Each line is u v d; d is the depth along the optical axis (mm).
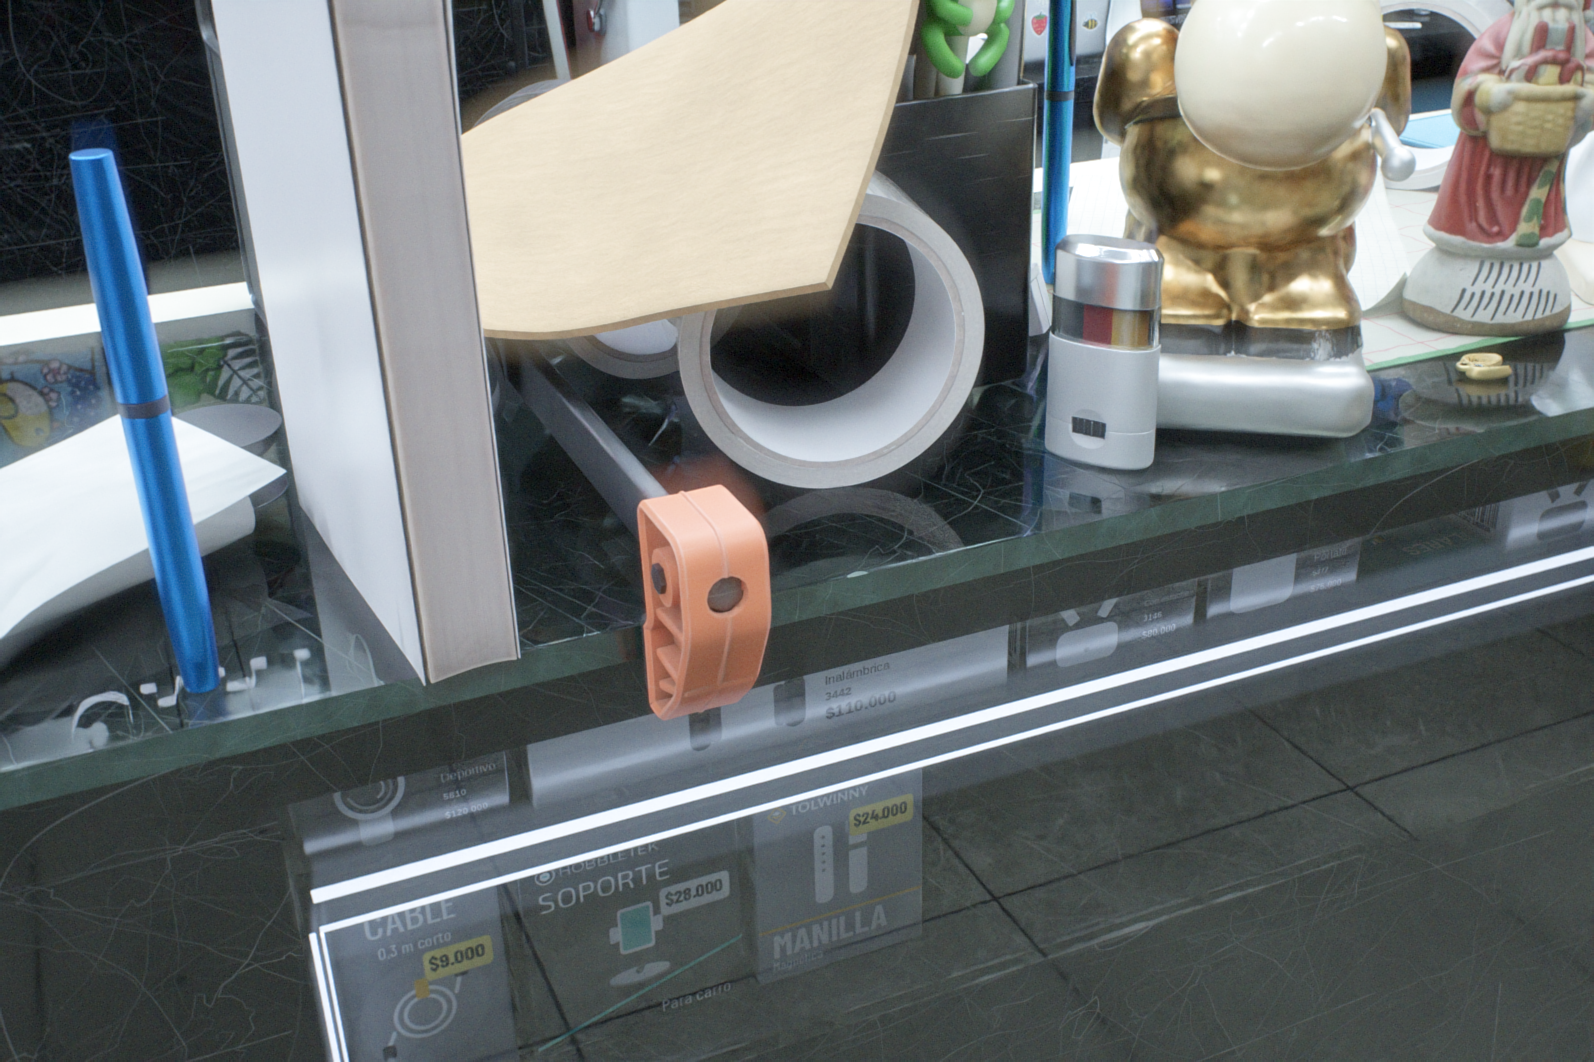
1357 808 662
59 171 1427
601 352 602
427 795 494
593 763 515
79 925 435
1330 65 498
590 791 519
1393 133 545
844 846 569
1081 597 529
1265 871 628
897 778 567
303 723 425
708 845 545
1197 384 549
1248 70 503
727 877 553
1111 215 793
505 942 567
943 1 528
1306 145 514
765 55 537
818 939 581
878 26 500
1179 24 1870
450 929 518
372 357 395
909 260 567
